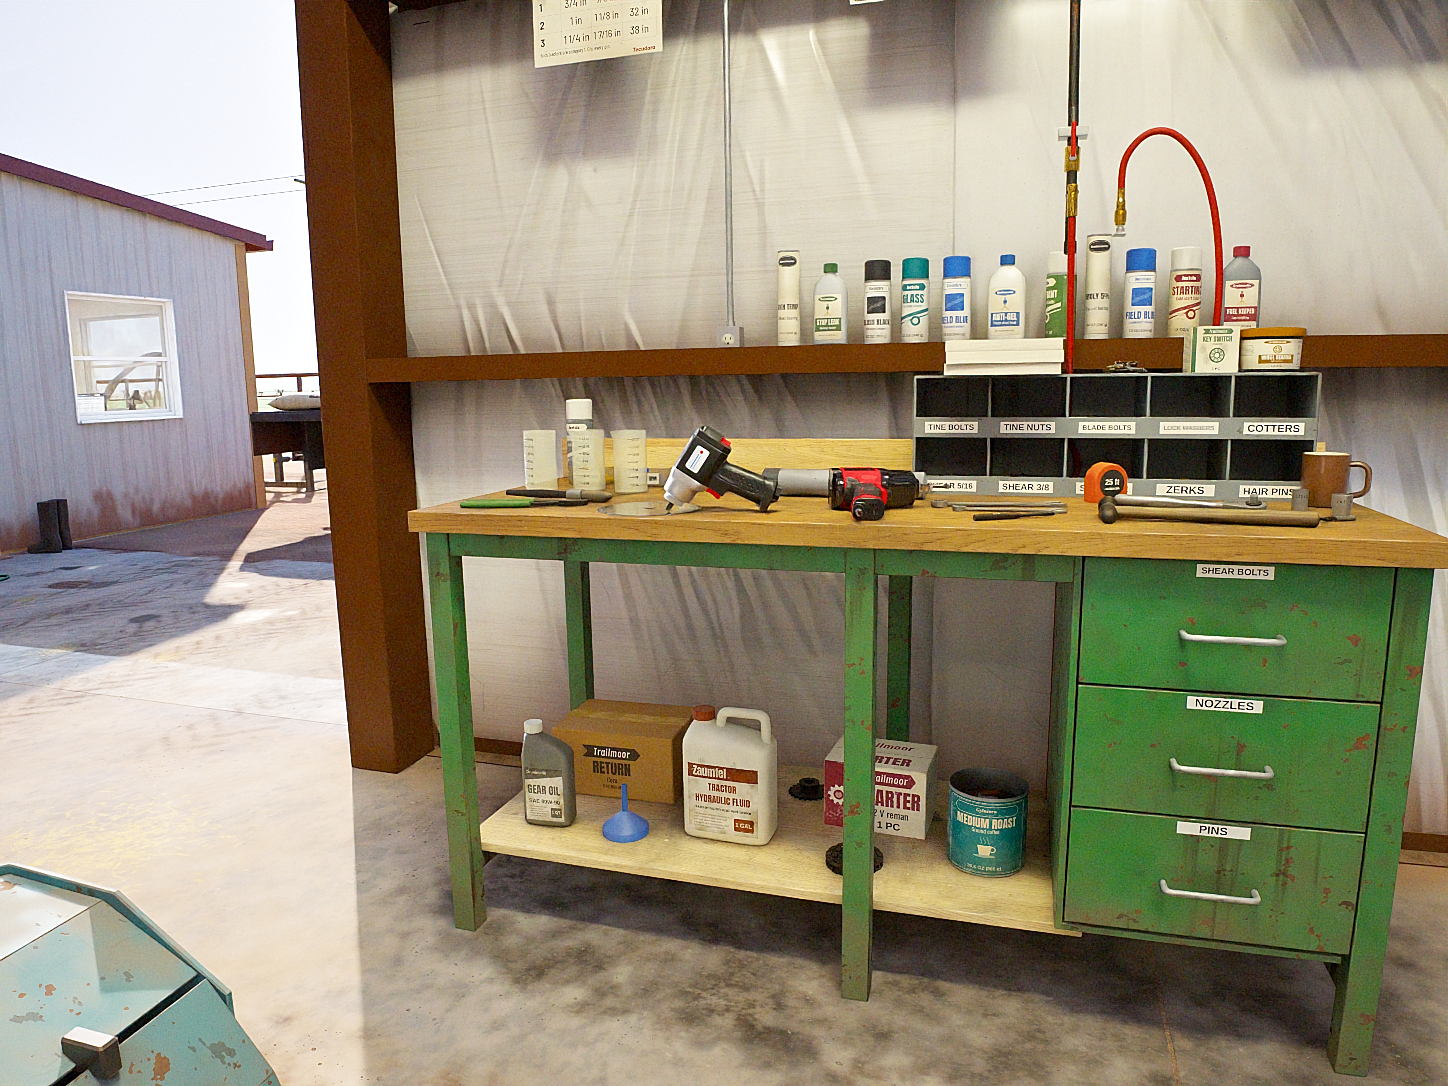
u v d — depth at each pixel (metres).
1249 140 2.057
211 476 8.645
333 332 2.616
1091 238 2.096
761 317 2.476
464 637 1.907
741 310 2.483
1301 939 1.480
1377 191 2.000
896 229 2.321
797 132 2.350
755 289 2.457
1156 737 1.500
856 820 1.676
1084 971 1.800
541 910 2.057
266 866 2.252
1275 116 2.034
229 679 3.738
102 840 2.380
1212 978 1.762
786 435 2.490
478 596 2.852
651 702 2.739
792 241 2.399
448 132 2.636
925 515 1.654
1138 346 2.017
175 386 8.257
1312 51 1.992
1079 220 2.196
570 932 1.972
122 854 2.307
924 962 1.846
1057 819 1.672
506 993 1.770
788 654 2.585
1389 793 1.407
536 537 1.783
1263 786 1.462
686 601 2.642
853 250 2.359
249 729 3.179
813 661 2.569
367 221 2.582
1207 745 1.478
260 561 6.341
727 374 2.533
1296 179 2.045
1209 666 1.459
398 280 2.725
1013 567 1.530
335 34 2.469
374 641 2.742
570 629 2.453
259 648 4.188
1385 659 1.381
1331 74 1.988
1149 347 2.011
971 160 2.244
